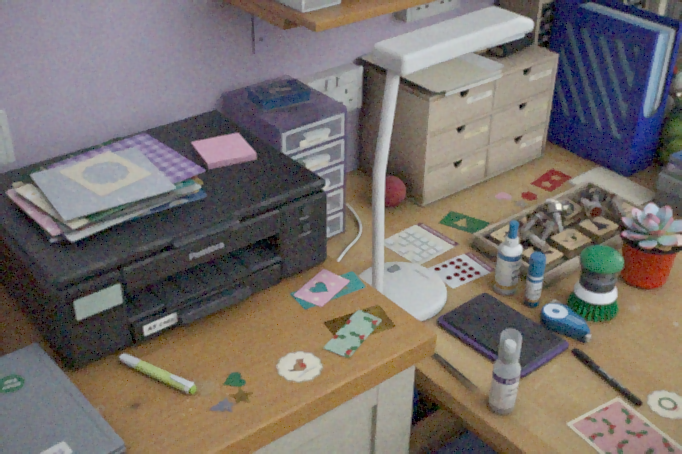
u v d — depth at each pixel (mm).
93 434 1043
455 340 1434
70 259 1121
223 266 1283
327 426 1231
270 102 1530
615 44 1803
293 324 1256
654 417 1292
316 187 1294
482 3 1944
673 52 1792
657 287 1555
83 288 1111
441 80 1675
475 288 1552
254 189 1272
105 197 1191
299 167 1328
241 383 1153
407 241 1674
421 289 1506
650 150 1903
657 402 1318
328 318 1268
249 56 1617
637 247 1504
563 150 1991
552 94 1887
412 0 1391
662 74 1816
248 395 1134
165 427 1087
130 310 1195
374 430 1315
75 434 1043
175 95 1555
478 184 1859
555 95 1967
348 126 1850
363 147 1867
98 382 1152
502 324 1444
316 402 1138
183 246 1183
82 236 1148
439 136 1718
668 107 1948
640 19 1826
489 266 1608
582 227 1665
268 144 1390
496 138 1834
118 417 1100
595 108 1899
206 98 1598
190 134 1416
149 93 1521
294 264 1329
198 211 1221
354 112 1844
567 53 1903
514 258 1494
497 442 1276
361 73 1759
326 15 1320
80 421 1060
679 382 1355
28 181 1236
